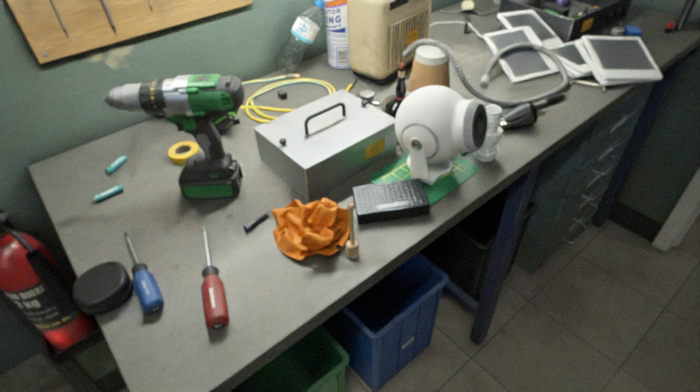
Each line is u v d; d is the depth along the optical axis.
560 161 1.373
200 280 0.674
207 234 0.746
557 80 1.105
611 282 1.658
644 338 1.485
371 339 1.160
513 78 1.097
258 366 0.589
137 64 0.957
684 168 1.575
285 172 0.824
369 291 1.660
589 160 1.382
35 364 1.198
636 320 1.536
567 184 1.407
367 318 1.574
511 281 1.676
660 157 1.622
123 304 0.646
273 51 1.163
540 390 1.367
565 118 0.975
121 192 0.836
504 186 0.846
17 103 0.849
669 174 1.624
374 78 1.101
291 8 1.135
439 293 1.287
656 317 1.542
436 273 1.283
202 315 0.627
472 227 1.763
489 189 0.808
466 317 1.567
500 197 1.577
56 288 0.910
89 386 1.309
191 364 0.573
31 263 0.860
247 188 0.832
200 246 0.726
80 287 0.633
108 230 0.761
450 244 1.474
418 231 0.735
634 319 1.539
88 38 0.862
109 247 0.731
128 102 0.686
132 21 0.897
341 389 1.167
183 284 0.669
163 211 0.792
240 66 1.121
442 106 0.739
